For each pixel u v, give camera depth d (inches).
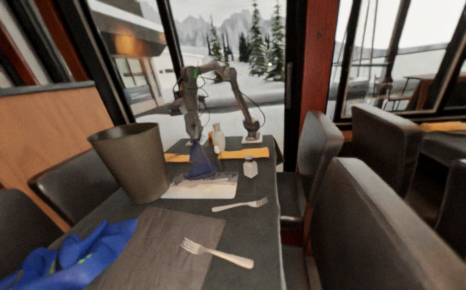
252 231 19.44
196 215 22.73
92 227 23.25
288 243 47.19
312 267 24.93
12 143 38.26
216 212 22.81
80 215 28.05
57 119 46.45
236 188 26.90
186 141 49.69
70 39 51.91
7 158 37.48
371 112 30.94
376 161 32.07
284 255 26.55
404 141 24.07
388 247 10.19
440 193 33.49
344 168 16.83
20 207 22.95
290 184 41.98
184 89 28.61
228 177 29.88
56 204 25.48
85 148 53.30
